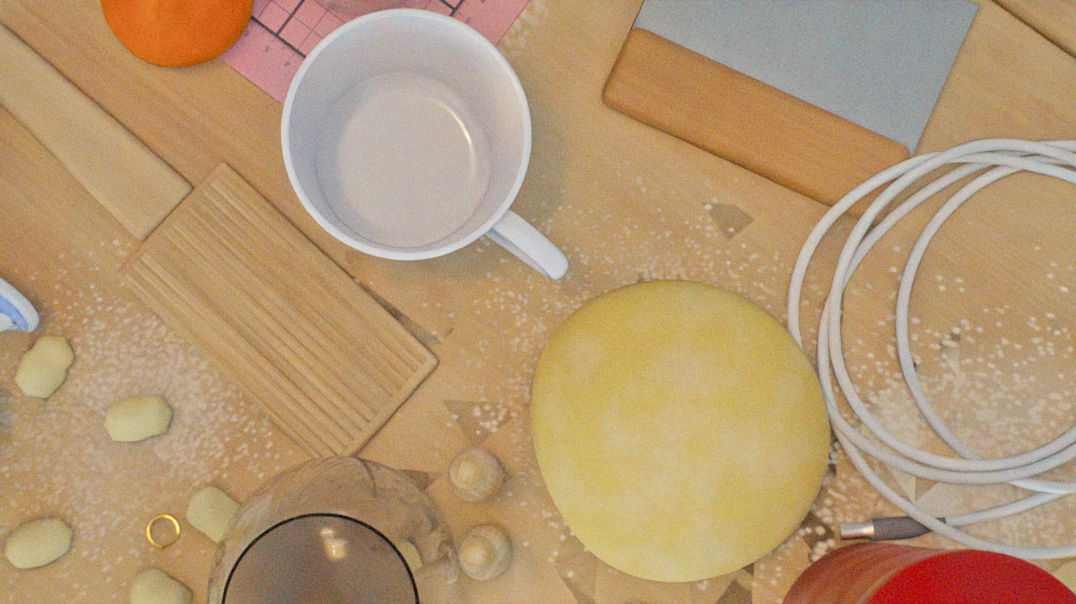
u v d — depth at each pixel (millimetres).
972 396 785
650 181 794
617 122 797
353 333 778
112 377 785
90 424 783
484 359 786
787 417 737
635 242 792
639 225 792
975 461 774
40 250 790
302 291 779
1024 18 805
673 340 736
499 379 786
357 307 779
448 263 790
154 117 796
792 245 792
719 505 731
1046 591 590
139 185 784
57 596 776
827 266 791
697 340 736
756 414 731
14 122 796
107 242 791
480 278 790
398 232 783
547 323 788
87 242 791
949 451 783
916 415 785
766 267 791
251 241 782
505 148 745
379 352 776
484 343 787
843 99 790
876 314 789
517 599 777
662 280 761
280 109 797
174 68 798
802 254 780
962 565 592
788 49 792
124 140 786
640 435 729
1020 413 785
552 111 797
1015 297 790
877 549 707
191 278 780
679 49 786
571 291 789
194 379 785
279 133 796
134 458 782
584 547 779
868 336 788
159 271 779
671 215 793
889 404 785
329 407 775
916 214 793
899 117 789
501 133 751
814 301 789
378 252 688
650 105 783
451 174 786
